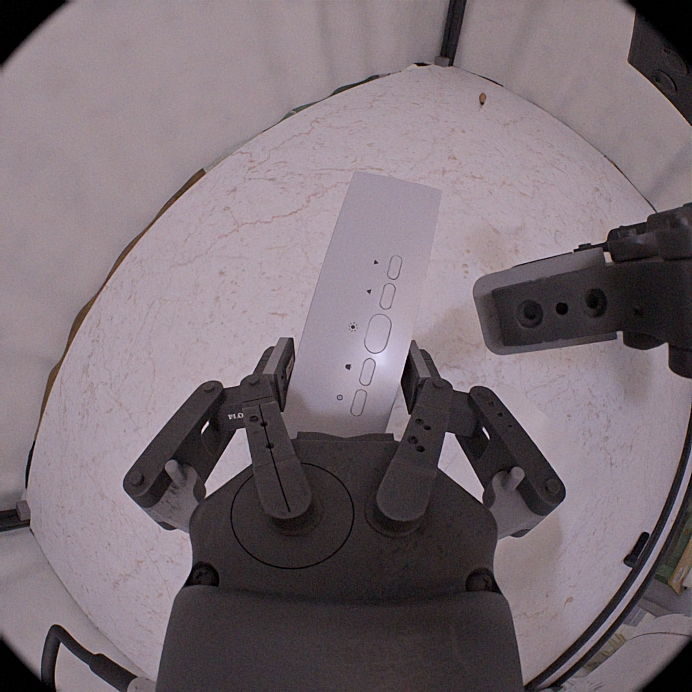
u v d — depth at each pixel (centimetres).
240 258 29.8
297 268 29.1
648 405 23.3
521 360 26.1
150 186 28.5
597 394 24.6
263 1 12.0
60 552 19.5
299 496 5.3
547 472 6.0
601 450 22.9
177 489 6.3
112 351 28.0
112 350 28.0
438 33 35.0
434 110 37.3
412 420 7.8
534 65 29.4
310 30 21.2
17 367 19.7
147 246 31.5
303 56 26.7
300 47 24.4
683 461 18.2
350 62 34.4
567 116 38.0
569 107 34.6
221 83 22.5
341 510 5.8
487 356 26.3
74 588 17.3
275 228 30.6
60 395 26.8
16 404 20.0
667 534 15.4
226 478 24.4
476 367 26.1
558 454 23.3
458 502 5.8
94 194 20.4
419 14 26.5
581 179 33.6
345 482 6.5
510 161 33.5
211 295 28.9
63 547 20.0
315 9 16.8
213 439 9.7
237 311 28.3
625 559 16.6
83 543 21.0
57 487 23.1
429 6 23.9
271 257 29.6
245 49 19.0
